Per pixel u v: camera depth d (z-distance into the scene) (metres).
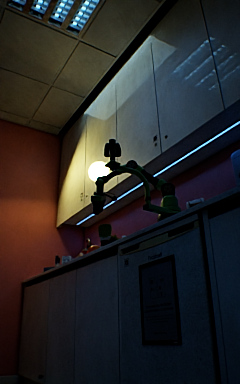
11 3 2.184
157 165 2.126
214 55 1.687
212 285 1.052
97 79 2.872
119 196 2.599
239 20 1.570
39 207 3.245
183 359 1.072
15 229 3.029
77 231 3.378
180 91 1.891
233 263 0.999
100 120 2.827
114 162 1.527
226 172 1.883
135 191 2.512
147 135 2.110
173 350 1.122
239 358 0.903
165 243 1.289
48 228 3.215
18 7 2.206
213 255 1.075
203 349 1.009
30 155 3.405
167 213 1.616
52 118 3.390
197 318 1.061
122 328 1.419
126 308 1.425
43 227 3.190
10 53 2.561
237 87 1.500
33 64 2.683
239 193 1.027
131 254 1.481
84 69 2.755
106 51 2.583
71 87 2.961
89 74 2.812
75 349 1.785
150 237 1.383
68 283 2.048
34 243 3.080
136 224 2.593
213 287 1.047
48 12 2.234
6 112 3.274
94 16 2.277
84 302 1.807
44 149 3.526
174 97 1.932
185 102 1.828
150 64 2.266
